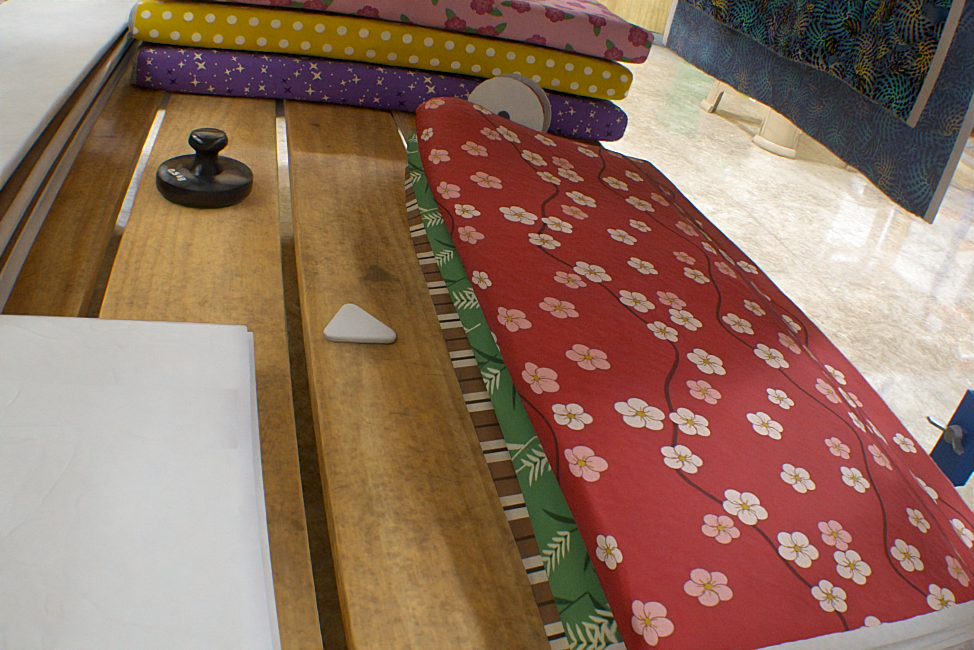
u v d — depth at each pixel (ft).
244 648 0.798
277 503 1.109
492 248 1.591
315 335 1.487
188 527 0.920
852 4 2.080
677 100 7.160
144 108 2.320
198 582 0.856
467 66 2.682
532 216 1.762
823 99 2.379
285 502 1.115
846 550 1.108
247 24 2.419
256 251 1.704
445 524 1.155
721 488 1.151
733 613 0.941
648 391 1.316
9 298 1.343
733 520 1.094
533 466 1.196
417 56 2.618
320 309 1.566
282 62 2.519
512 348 1.324
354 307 1.568
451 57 2.648
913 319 4.022
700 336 1.538
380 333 1.512
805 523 1.137
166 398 1.073
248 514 0.966
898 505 1.249
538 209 1.803
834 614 0.981
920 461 1.412
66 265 1.484
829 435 1.374
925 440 2.933
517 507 1.208
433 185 1.779
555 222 1.775
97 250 1.560
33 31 2.119
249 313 1.497
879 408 1.542
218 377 1.124
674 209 2.111
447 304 1.675
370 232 1.901
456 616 1.014
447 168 1.841
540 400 1.224
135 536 0.884
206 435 1.056
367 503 1.154
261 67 2.499
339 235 1.853
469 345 1.557
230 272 1.606
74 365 1.056
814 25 2.183
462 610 1.025
